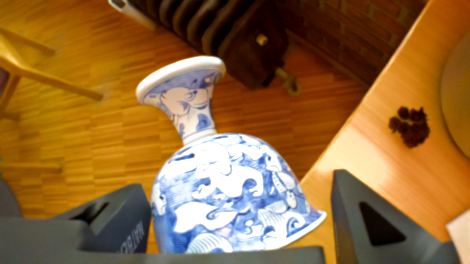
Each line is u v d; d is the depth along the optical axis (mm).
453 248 90
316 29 968
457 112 237
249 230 114
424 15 297
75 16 1458
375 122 299
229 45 767
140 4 880
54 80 1071
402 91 296
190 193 120
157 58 1324
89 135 1363
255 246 112
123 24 1382
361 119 302
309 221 124
